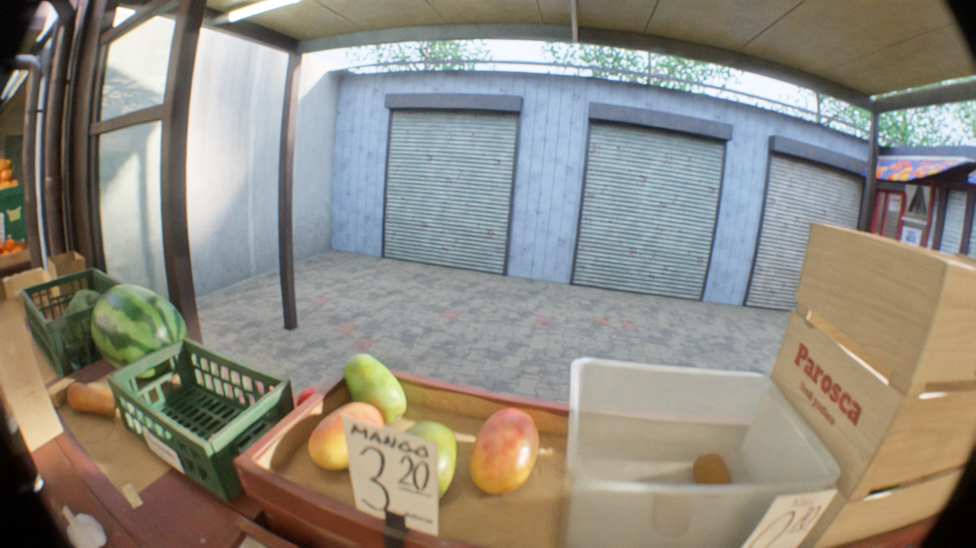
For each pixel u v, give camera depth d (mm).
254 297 3323
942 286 167
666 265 4503
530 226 4803
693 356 2952
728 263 4344
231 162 3336
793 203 3960
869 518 213
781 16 1183
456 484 434
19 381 263
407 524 298
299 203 4609
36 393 295
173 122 701
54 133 819
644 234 4489
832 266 348
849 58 1257
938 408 179
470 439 529
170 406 526
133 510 289
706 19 1482
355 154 5109
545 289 4546
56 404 374
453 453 429
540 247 4829
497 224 4854
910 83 1123
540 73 4391
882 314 247
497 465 411
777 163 3922
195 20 666
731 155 4080
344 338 2813
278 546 310
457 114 4678
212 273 3273
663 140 4224
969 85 709
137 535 256
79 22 776
